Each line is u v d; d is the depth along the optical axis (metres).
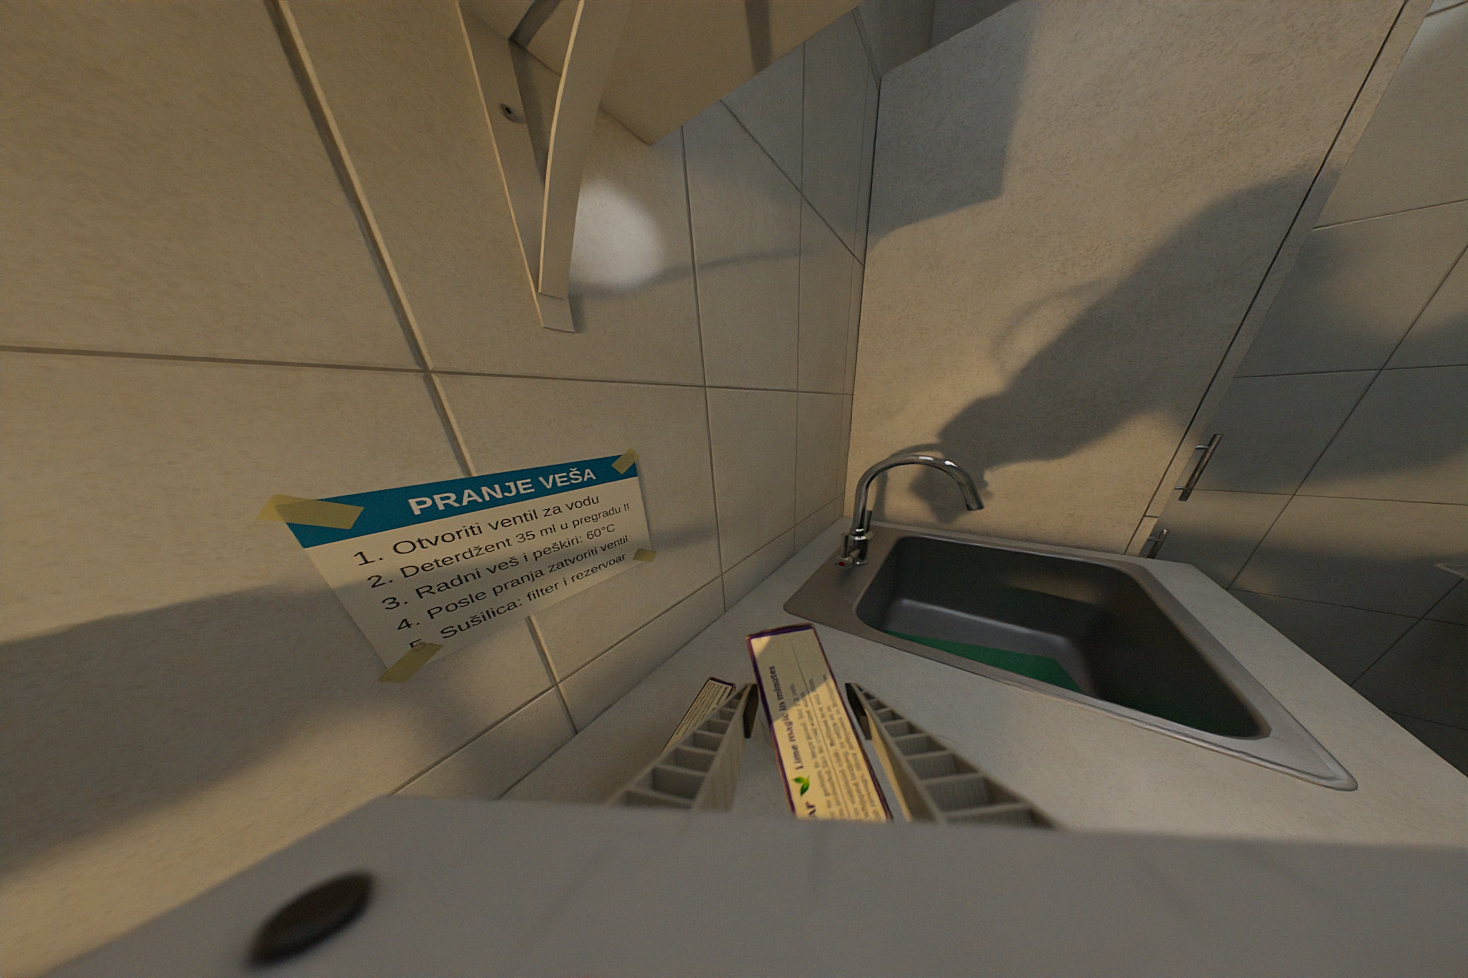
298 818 0.183
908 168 0.615
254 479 0.150
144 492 0.131
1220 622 0.447
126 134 0.116
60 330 0.113
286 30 0.136
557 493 0.264
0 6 0.099
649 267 0.292
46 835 0.128
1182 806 0.250
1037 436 0.658
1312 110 0.406
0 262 0.105
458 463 0.210
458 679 0.234
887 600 0.789
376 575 0.188
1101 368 0.578
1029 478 0.690
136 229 0.120
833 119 0.492
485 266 0.201
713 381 0.390
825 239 0.545
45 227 0.109
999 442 0.694
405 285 0.176
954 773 0.072
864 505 0.608
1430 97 0.532
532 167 0.208
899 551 0.794
